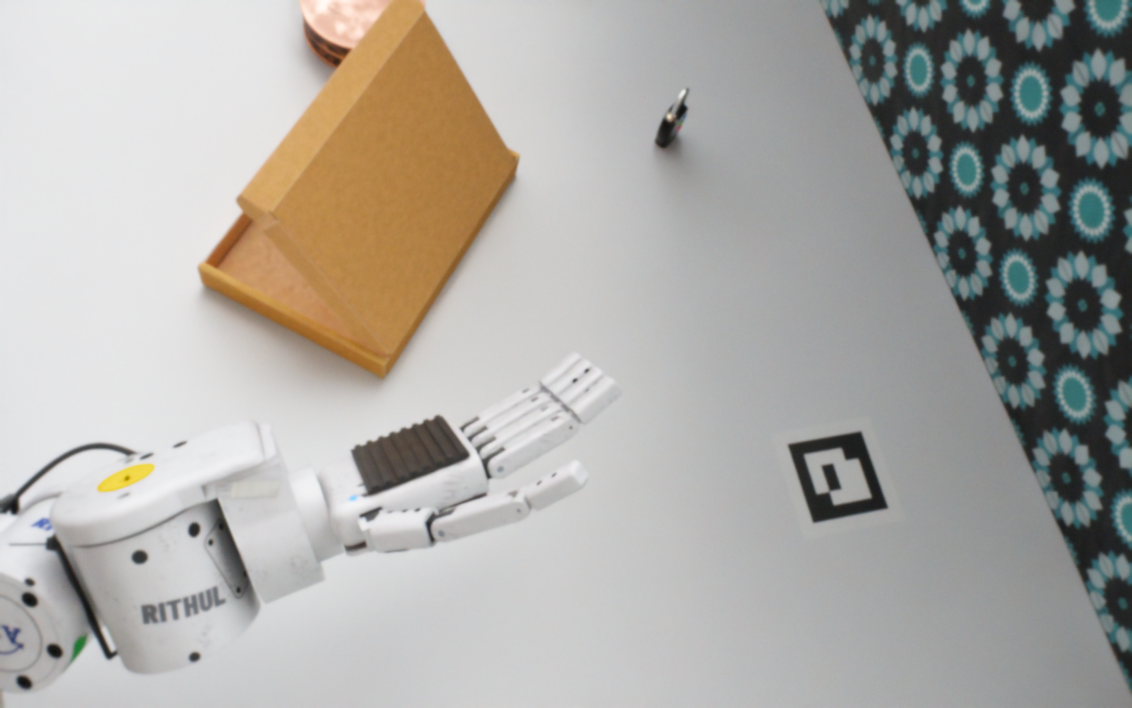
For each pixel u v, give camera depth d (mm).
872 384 960
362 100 807
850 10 1084
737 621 854
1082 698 878
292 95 976
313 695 780
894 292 1003
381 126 825
